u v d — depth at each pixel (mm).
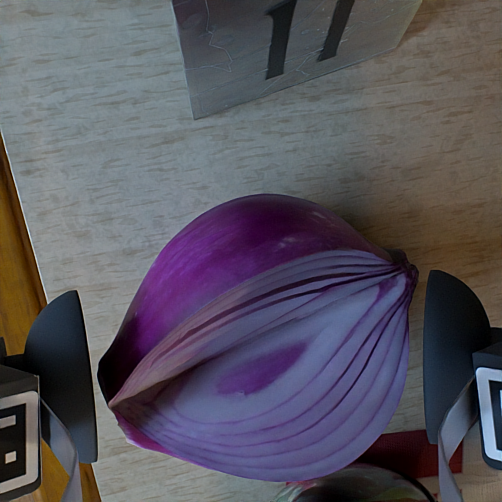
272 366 137
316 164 172
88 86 154
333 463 132
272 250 115
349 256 127
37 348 120
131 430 134
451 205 184
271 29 126
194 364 135
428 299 120
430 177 180
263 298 122
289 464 132
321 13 127
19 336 169
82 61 152
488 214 187
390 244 184
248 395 136
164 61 155
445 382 114
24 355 126
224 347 135
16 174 156
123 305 172
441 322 116
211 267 117
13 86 150
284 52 139
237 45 127
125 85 155
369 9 134
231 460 132
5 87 150
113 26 151
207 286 115
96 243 166
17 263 163
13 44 147
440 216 184
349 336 140
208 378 136
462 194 184
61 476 185
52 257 164
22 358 126
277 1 115
